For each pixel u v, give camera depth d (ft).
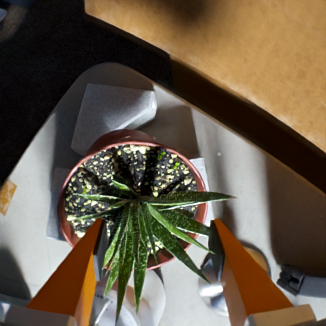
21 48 4.419
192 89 1.837
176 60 1.608
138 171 0.727
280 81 0.638
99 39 4.292
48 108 4.128
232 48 0.653
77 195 0.653
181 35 0.711
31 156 1.407
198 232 0.680
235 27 0.605
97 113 1.253
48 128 1.426
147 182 0.736
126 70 1.445
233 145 1.329
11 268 1.310
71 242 0.727
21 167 1.402
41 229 1.334
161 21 0.711
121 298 0.564
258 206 1.269
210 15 0.618
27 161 1.404
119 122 1.236
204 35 0.671
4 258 1.322
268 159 1.303
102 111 1.253
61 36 4.370
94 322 0.710
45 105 4.142
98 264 0.454
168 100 1.396
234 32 0.616
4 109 4.209
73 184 0.717
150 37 0.775
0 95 4.269
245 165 1.308
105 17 0.806
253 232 1.250
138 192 0.743
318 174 1.678
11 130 4.146
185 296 1.223
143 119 1.358
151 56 4.130
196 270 0.592
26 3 4.428
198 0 0.604
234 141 1.332
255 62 0.643
